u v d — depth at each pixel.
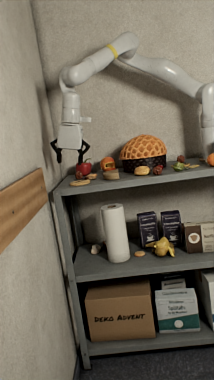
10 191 0.953
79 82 1.285
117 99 1.732
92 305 1.591
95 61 1.329
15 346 0.898
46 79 1.724
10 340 0.870
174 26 1.650
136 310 1.575
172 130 1.756
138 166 1.543
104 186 1.409
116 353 1.684
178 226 1.638
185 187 1.819
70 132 1.340
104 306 1.586
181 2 1.626
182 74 1.477
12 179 1.039
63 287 1.523
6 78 1.121
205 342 1.549
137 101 1.731
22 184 1.068
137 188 1.829
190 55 1.675
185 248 1.633
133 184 1.402
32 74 1.485
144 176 1.434
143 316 1.579
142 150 1.523
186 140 1.764
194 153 1.778
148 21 1.649
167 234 1.653
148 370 1.543
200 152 1.775
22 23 1.434
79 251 1.793
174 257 1.550
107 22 1.656
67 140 1.351
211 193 1.821
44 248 1.293
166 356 1.614
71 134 1.341
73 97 1.300
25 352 0.963
